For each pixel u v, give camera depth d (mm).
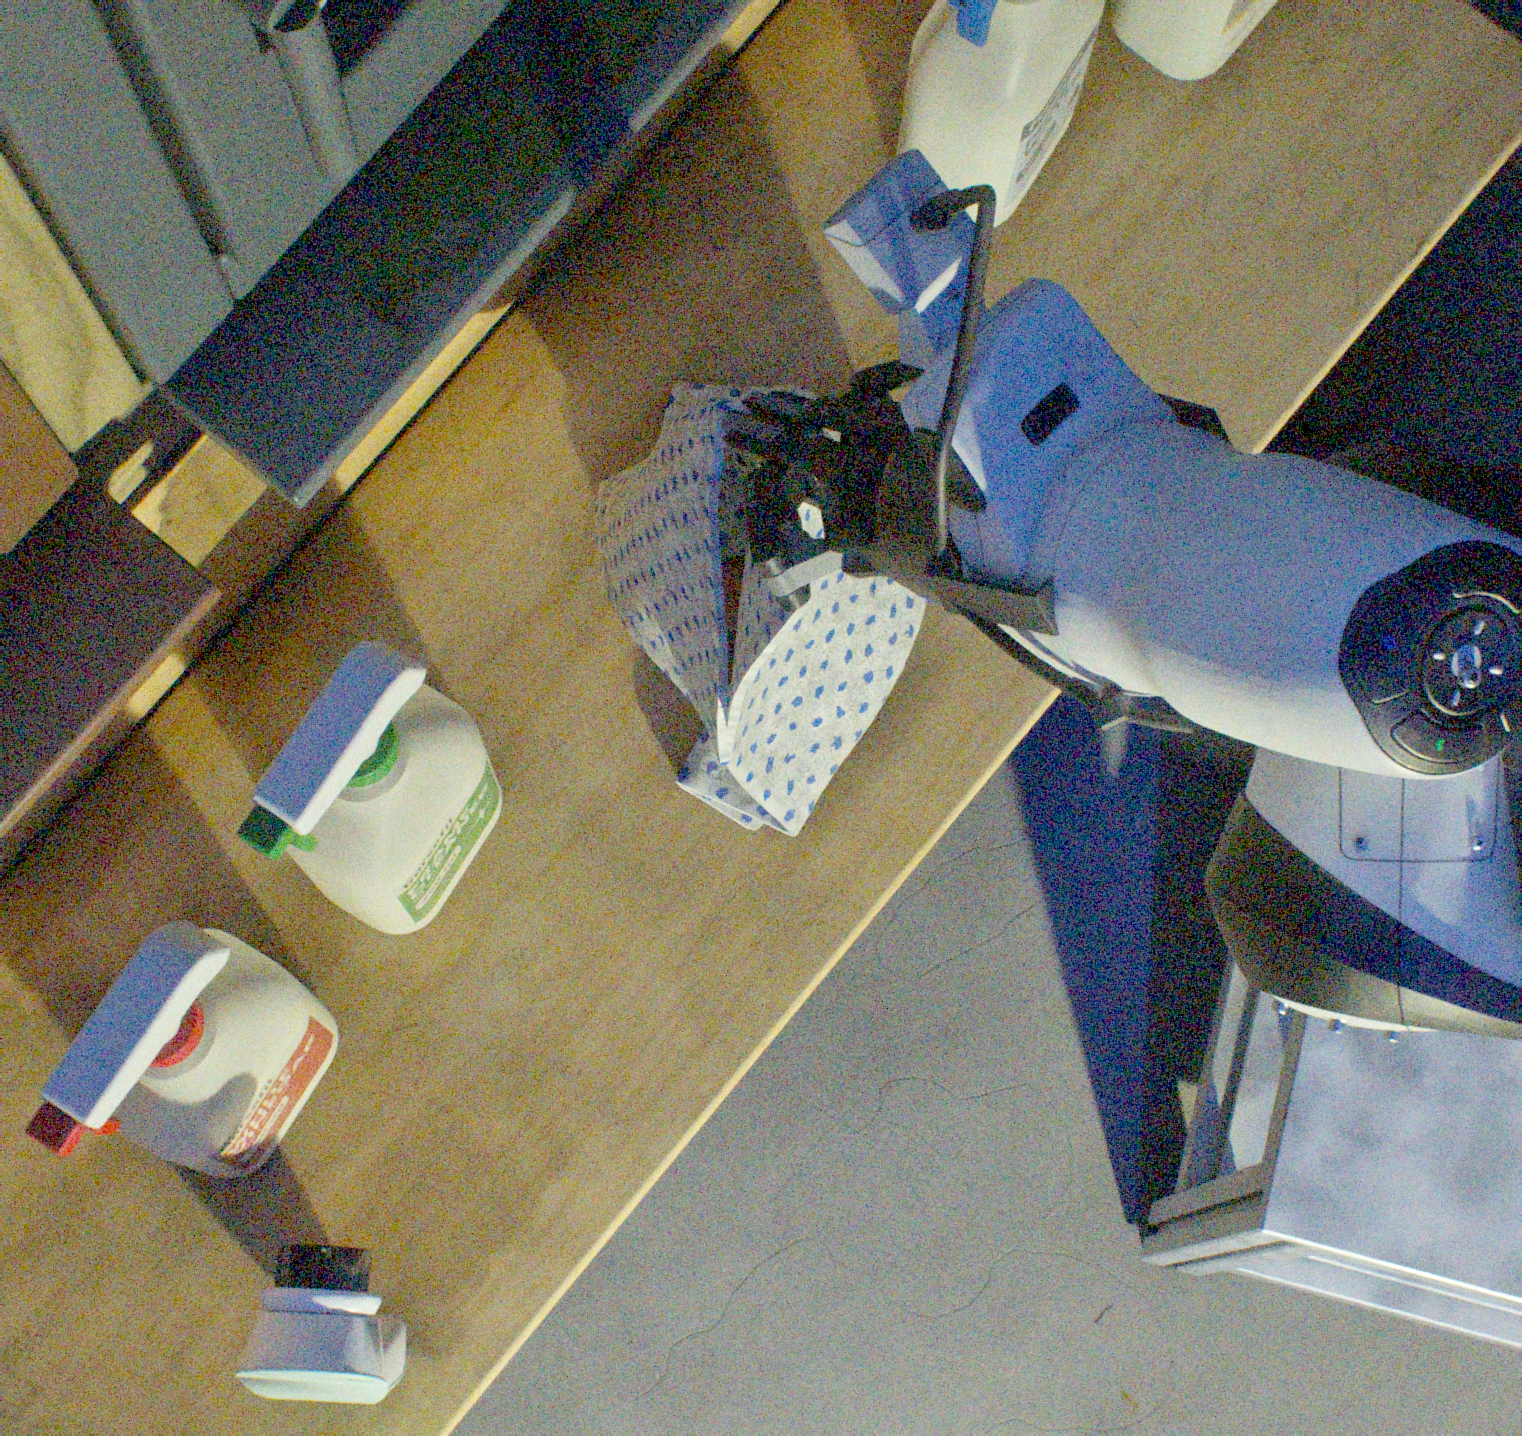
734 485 1424
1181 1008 2027
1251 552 871
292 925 1410
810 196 1488
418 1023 1401
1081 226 1486
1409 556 847
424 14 1091
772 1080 2015
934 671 1438
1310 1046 1554
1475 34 1507
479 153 1185
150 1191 1384
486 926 1411
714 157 1492
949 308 932
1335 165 1493
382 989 1404
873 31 1507
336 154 978
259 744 1429
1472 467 923
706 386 1452
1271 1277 1854
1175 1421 1970
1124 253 1483
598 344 1472
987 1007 2026
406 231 1178
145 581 1151
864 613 1375
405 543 1450
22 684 1141
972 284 893
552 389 1467
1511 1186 1540
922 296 917
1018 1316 1983
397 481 1456
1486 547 854
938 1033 2022
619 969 1407
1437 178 1491
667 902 1414
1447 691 857
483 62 1190
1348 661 848
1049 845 2049
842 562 1042
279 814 1150
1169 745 2065
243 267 1143
